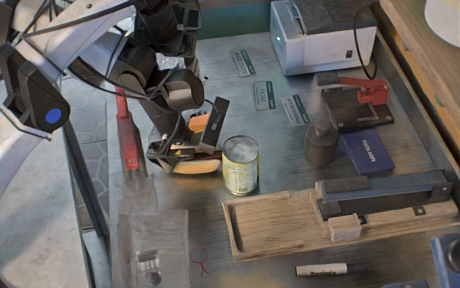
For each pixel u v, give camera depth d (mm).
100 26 868
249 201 1111
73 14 844
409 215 1073
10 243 1036
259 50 1456
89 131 2451
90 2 848
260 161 1202
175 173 1185
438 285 998
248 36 1497
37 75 810
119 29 980
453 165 1106
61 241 1037
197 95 1002
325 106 1311
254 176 1114
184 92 983
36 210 1085
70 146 1573
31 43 835
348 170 1180
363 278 1011
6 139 872
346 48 1342
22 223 1065
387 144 1227
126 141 1167
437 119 1227
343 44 1331
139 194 1149
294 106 1311
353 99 1305
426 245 1054
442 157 1140
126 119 1208
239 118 1290
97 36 875
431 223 1079
